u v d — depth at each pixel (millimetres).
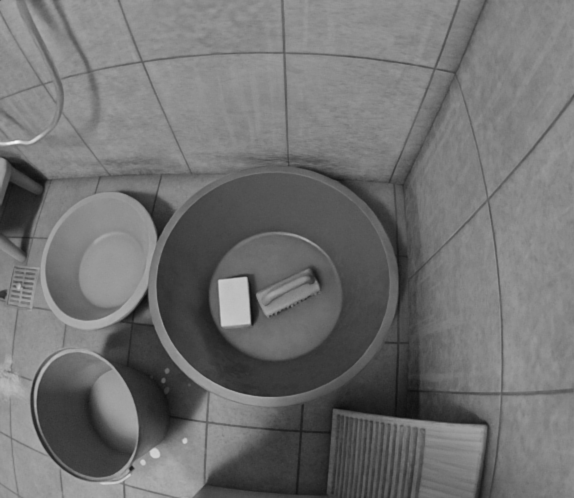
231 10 432
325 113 660
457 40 441
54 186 902
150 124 700
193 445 692
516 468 279
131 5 398
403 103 608
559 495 191
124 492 644
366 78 559
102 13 400
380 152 767
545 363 278
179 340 640
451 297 548
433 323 621
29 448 658
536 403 278
